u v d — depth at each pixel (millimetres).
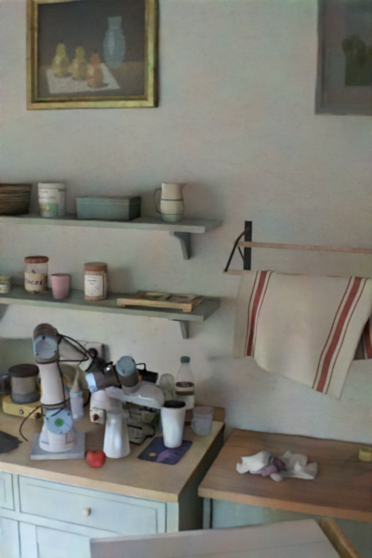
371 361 2315
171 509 1995
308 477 2099
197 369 2521
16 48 2524
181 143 2390
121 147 2462
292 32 2206
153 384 2588
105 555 1312
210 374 2508
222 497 2023
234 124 2320
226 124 2329
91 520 2088
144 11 2337
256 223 2357
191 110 2358
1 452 2202
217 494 2027
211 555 1318
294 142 2268
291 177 2292
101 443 2298
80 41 2429
